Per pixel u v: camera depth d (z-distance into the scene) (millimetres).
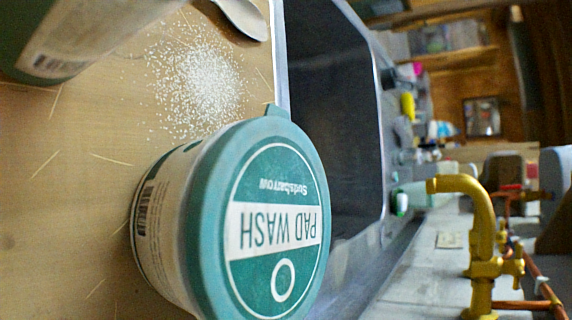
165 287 172
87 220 169
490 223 367
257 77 326
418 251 774
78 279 159
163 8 92
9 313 122
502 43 4797
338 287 501
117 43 116
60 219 154
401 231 965
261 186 178
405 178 1121
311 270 226
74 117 164
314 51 839
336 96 866
